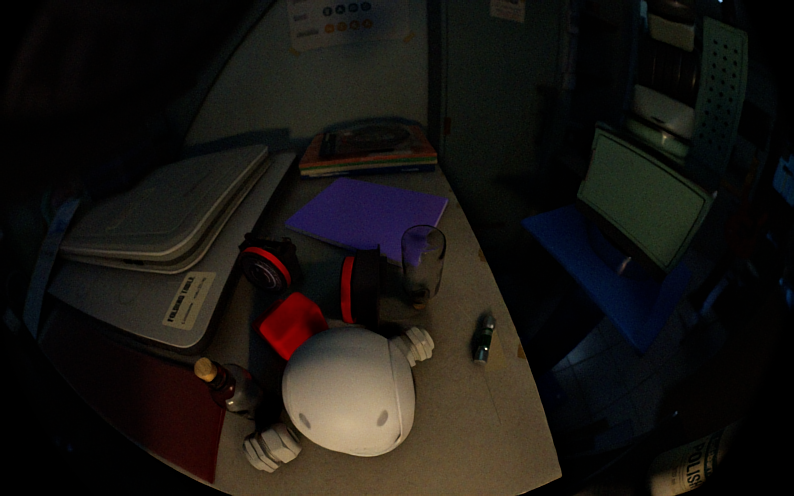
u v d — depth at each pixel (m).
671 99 0.195
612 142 0.304
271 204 0.400
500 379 0.190
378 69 0.795
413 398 0.105
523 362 0.199
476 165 1.037
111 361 0.150
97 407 0.086
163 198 0.336
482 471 0.120
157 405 0.134
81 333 0.157
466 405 0.174
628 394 0.648
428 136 0.945
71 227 0.275
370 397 0.090
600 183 0.349
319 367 0.097
